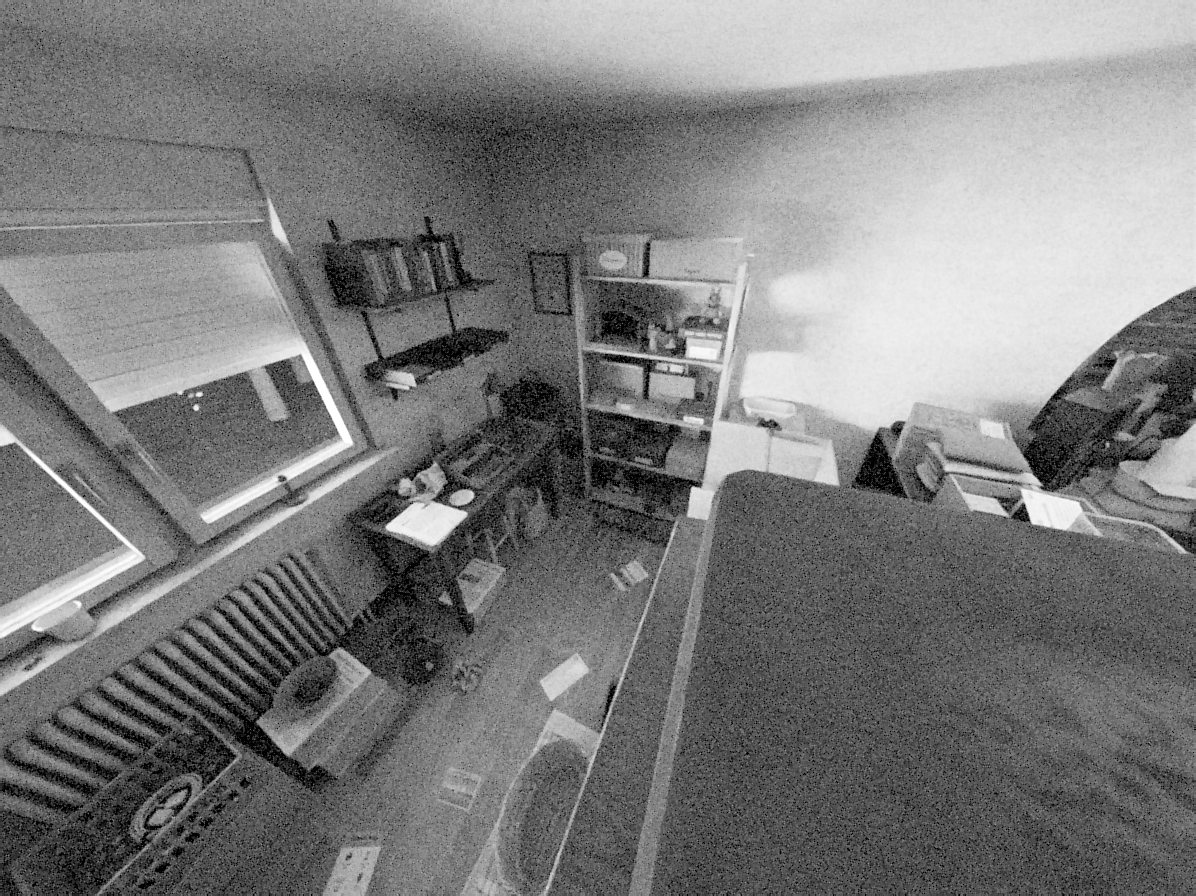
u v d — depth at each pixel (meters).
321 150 1.491
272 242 1.413
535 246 2.448
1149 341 1.571
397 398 2.038
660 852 0.143
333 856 1.353
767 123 1.708
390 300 1.668
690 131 1.831
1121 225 1.464
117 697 1.189
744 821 0.146
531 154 2.167
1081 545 0.261
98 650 1.208
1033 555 0.255
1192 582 0.235
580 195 2.179
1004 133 1.459
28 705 1.101
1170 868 0.135
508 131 2.151
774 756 0.163
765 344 2.207
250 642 1.618
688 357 2.037
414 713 1.734
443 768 1.562
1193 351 1.536
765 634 0.210
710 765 0.161
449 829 1.409
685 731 0.175
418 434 2.234
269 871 1.324
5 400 0.970
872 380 2.086
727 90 1.451
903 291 1.831
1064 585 0.234
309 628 1.733
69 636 1.098
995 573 0.243
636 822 0.259
